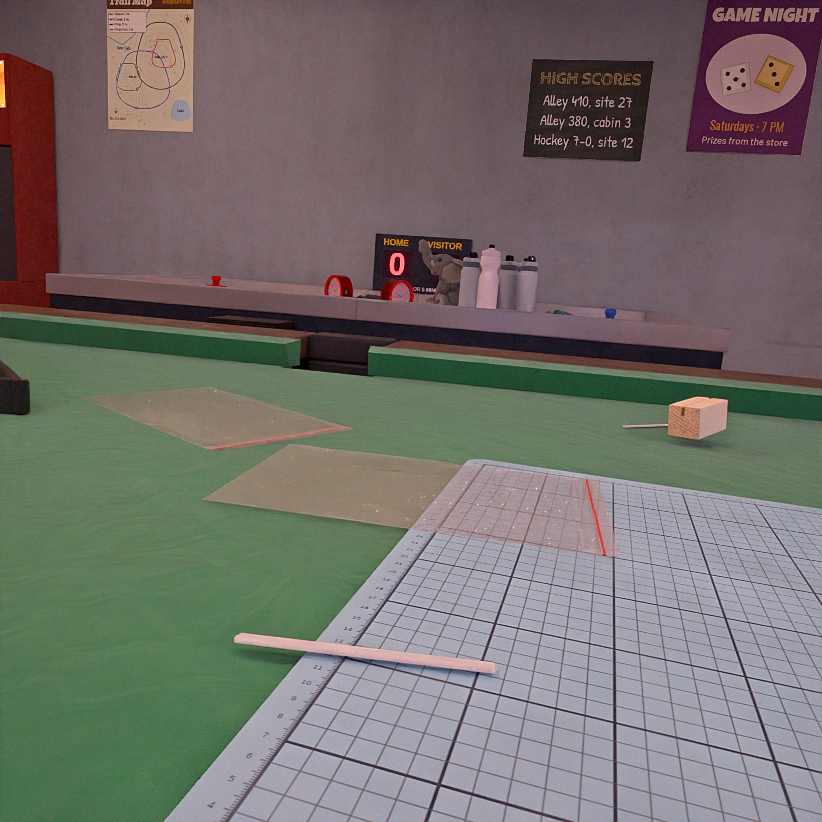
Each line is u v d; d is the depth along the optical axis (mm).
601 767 208
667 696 247
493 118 2935
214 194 3240
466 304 2560
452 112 2963
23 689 229
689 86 2766
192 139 3213
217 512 403
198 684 239
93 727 213
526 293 2509
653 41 2762
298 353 1016
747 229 2819
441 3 2893
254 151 3165
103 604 288
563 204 2942
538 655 268
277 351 986
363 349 1074
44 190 3287
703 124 2777
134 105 3234
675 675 261
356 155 3077
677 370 974
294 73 3065
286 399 757
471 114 2949
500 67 2893
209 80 3146
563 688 247
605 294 2975
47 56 3279
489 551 367
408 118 3004
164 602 294
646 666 266
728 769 211
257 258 3256
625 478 540
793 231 2787
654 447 656
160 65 3174
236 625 279
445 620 290
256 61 3089
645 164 2850
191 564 332
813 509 485
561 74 2847
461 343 1989
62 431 556
